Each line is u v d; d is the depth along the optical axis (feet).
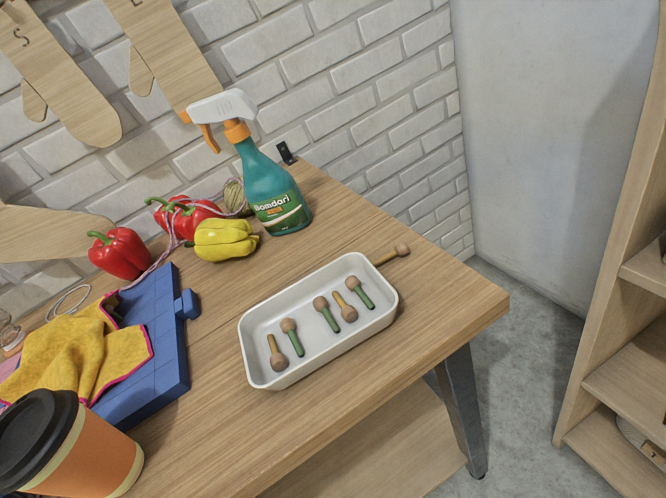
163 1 1.620
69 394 0.874
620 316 1.447
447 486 2.608
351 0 2.154
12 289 2.114
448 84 2.795
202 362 1.258
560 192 2.559
